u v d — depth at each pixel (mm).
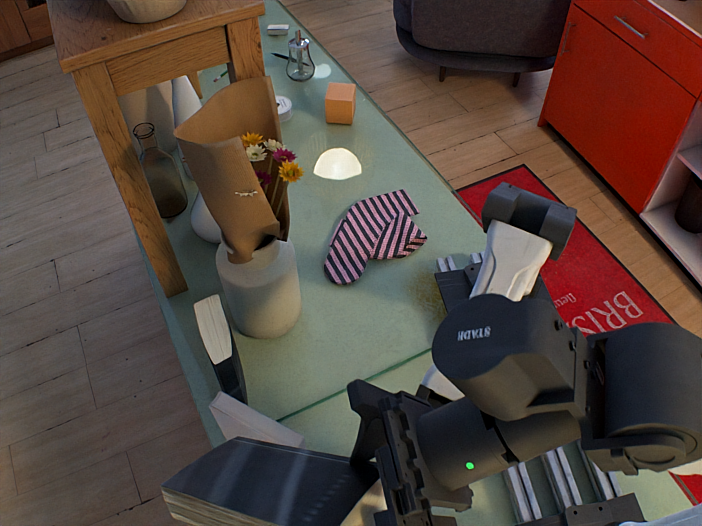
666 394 281
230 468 483
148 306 2130
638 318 2058
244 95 775
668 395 280
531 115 2842
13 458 1743
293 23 1680
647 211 2289
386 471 352
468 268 1014
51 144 2759
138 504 1663
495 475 834
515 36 2589
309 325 1009
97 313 2111
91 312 2114
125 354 1999
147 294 2165
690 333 308
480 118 2822
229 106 775
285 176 710
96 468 1733
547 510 797
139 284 2196
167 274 990
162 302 1042
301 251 1115
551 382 296
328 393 926
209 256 1110
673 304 2100
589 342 343
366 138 1327
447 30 2607
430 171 1254
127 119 1192
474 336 309
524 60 2722
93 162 2659
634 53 2017
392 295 1047
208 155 660
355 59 3171
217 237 1083
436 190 1216
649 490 806
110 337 2044
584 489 814
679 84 1870
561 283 2167
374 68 3110
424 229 1147
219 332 789
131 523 1625
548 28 2517
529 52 2676
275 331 966
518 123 2799
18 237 2363
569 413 323
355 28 3398
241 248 792
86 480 1706
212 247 1124
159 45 688
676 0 1874
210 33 710
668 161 2062
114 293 2169
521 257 535
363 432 428
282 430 686
